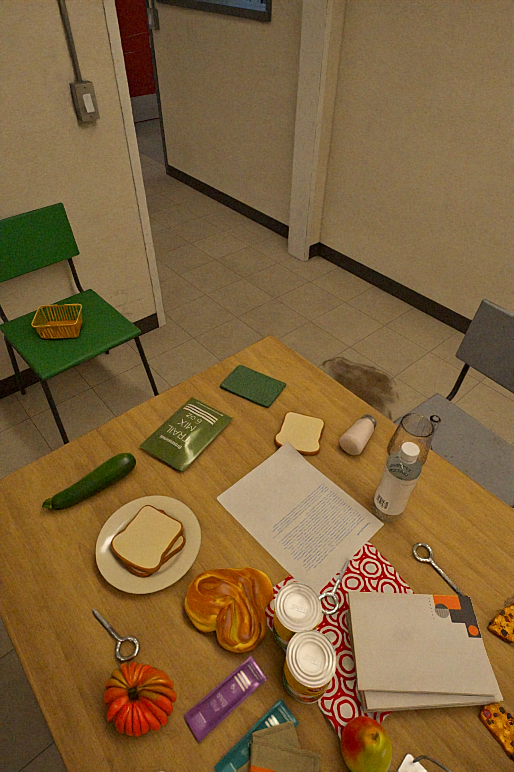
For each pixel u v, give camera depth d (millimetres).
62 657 761
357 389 2283
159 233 3435
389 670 714
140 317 2497
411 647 737
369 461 1053
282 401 1185
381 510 927
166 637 784
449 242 2435
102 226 2072
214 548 899
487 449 1455
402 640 744
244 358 1303
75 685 733
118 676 687
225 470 1030
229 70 3082
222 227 3520
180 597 832
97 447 1071
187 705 716
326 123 2624
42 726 1300
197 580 813
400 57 2197
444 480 1020
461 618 770
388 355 2473
